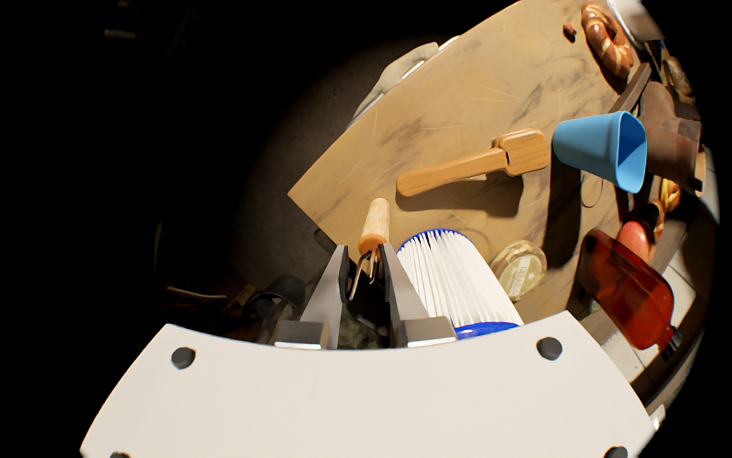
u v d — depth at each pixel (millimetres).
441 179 173
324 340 51
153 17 392
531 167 135
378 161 200
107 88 612
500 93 153
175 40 663
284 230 1249
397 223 221
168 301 540
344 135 194
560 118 145
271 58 858
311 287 466
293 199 227
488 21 121
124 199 556
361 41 787
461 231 214
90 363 266
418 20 697
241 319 1236
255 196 1189
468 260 162
